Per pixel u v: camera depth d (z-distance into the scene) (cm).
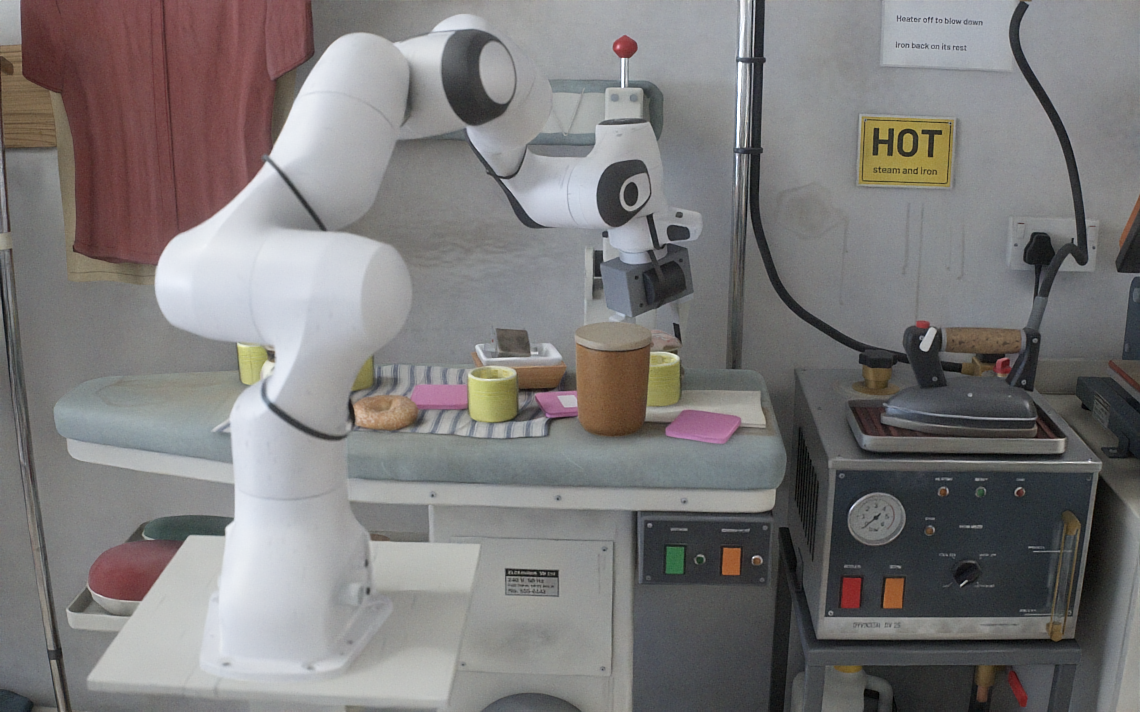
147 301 220.9
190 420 175.4
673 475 165.6
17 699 236.9
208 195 192.3
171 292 120.2
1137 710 170.1
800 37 204.3
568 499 168.3
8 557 235.9
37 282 220.8
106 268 203.4
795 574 196.8
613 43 195.2
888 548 170.7
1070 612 172.0
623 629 181.6
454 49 135.2
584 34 205.7
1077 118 205.5
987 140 207.3
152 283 203.3
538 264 216.2
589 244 214.9
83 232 196.8
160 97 188.7
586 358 167.7
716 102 207.8
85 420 178.2
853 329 216.8
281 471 121.4
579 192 175.2
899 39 203.0
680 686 236.2
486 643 182.8
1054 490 167.5
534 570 179.4
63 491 231.5
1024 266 208.8
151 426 175.2
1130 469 181.5
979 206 210.2
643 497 167.7
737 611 231.6
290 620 117.8
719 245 214.0
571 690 184.6
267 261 117.1
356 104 126.4
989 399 169.5
